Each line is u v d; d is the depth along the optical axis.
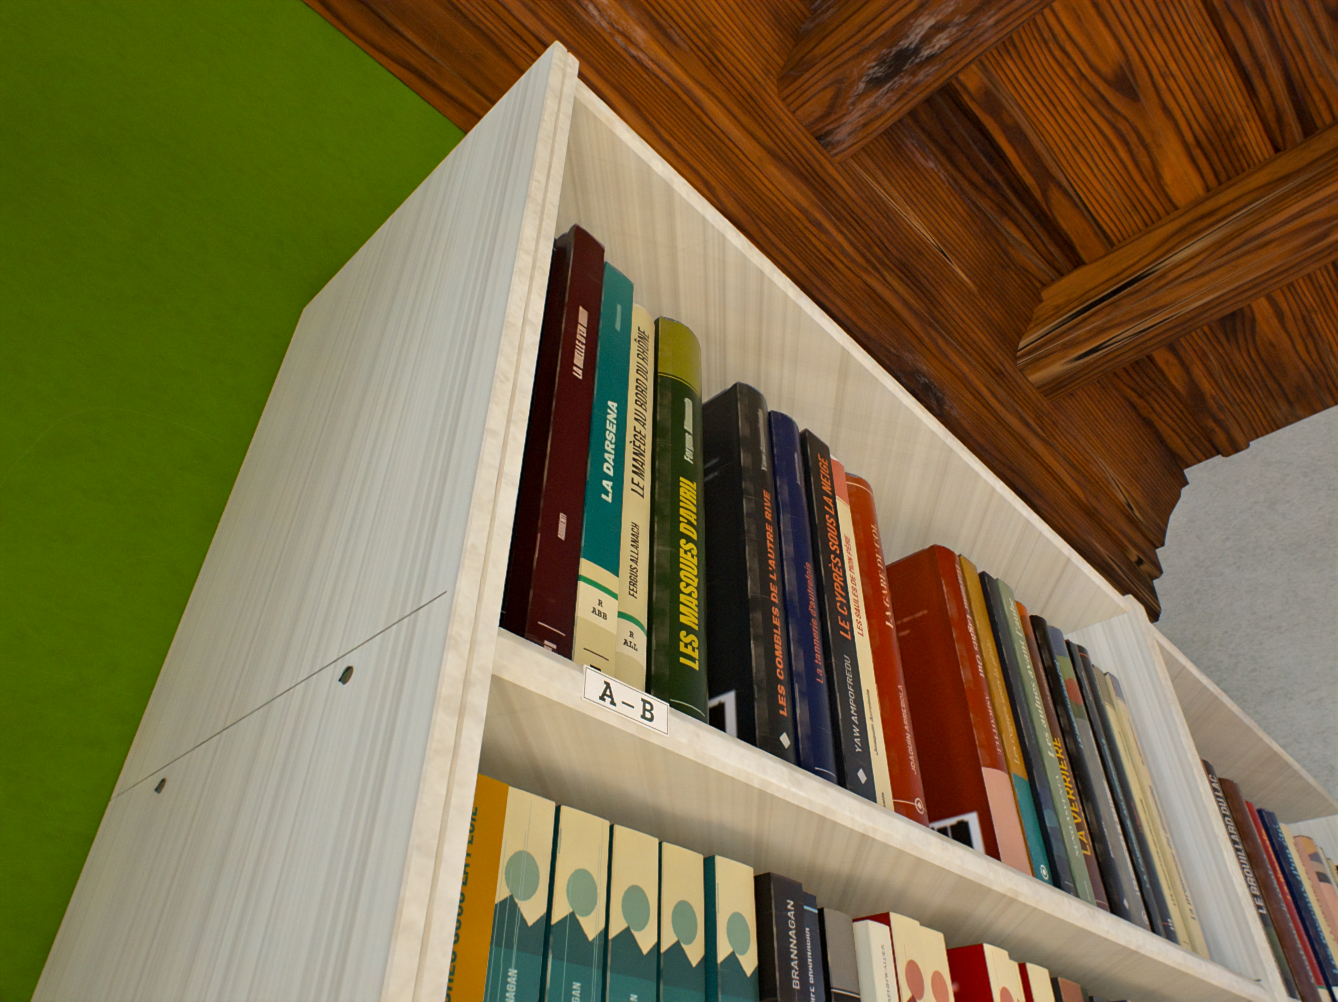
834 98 1.113
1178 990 0.663
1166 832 0.772
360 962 0.223
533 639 0.329
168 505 0.519
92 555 0.477
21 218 0.529
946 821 0.584
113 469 0.505
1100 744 0.753
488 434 0.321
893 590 0.700
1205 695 1.077
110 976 0.331
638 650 0.385
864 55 1.071
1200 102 1.242
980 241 1.376
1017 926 0.524
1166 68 1.206
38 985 0.382
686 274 0.604
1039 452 1.488
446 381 0.373
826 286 1.129
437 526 0.312
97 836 0.420
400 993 0.213
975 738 0.596
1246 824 1.009
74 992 0.349
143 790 0.404
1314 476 1.668
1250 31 1.156
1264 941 0.754
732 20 1.065
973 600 0.693
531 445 0.396
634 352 0.489
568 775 0.351
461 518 0.301
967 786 0.585
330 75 0.797
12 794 0.408
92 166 0.579
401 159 0.820
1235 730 1.152
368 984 0.217
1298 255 1.287
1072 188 1.338
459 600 0.278
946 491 0.781
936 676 0.638
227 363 0.590
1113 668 0.917
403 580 0.311
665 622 0.406
